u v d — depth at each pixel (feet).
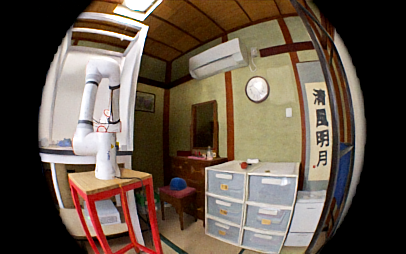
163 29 5.349
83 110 1.687
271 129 4.450
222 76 5.859
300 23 3.272
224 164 4.486
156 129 7.828
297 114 3.822
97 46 4.737
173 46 6.891
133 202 2.769
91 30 2.311
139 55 2.988
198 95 6.742
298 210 2.528
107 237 2.697
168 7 3.964
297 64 3.687
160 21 4.753
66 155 1.663
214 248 3.117
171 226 4.317
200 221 4.792
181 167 5.620
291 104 3.964
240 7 3.865
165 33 5.676
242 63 4.913
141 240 2.696
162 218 4.691
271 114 4.460
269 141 4.482
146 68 7.292
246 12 4.175
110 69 2.011
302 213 2.429
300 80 3.672
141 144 7.049
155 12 4.121
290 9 3.172
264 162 4.498
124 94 3.605
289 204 2.494
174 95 7.993
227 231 3.628
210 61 5.349
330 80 0.861
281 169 3.138
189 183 5.295
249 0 3.444
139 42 2.947
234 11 4.231
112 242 2.566
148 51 7.050
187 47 7.091
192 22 5.051
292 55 3.789
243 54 4.693
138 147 6.900
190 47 7.105
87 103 1.741
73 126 2.979
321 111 3.191
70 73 2.697
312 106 3.421
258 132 4.772
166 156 8.240
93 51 3.246
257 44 4.722
